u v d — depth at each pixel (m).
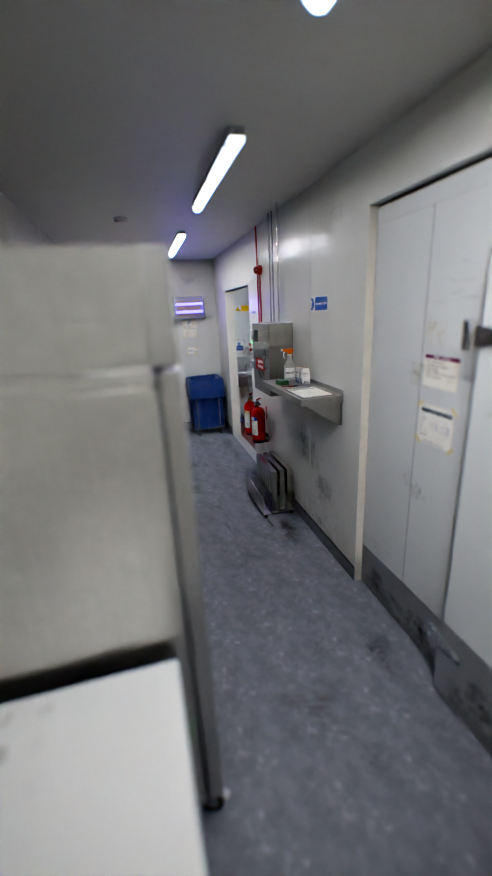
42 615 1.025
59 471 0.931
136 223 3.328
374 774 1.567
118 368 0.900
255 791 1.533
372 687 1.922
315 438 2.997
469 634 1.624
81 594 1.037
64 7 0.991
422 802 1.471
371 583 2.543
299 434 3.309
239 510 3.700
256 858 1.345
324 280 2.534
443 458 1.766
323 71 1.321
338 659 2.085
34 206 2.679
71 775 0.850
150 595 1.094
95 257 0.824
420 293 1.773
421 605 2.059
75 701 1.015
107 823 0.766
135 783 0.829
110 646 1.108
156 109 1.506
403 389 1.977
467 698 1.683
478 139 1.340
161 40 1.129
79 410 0.903
